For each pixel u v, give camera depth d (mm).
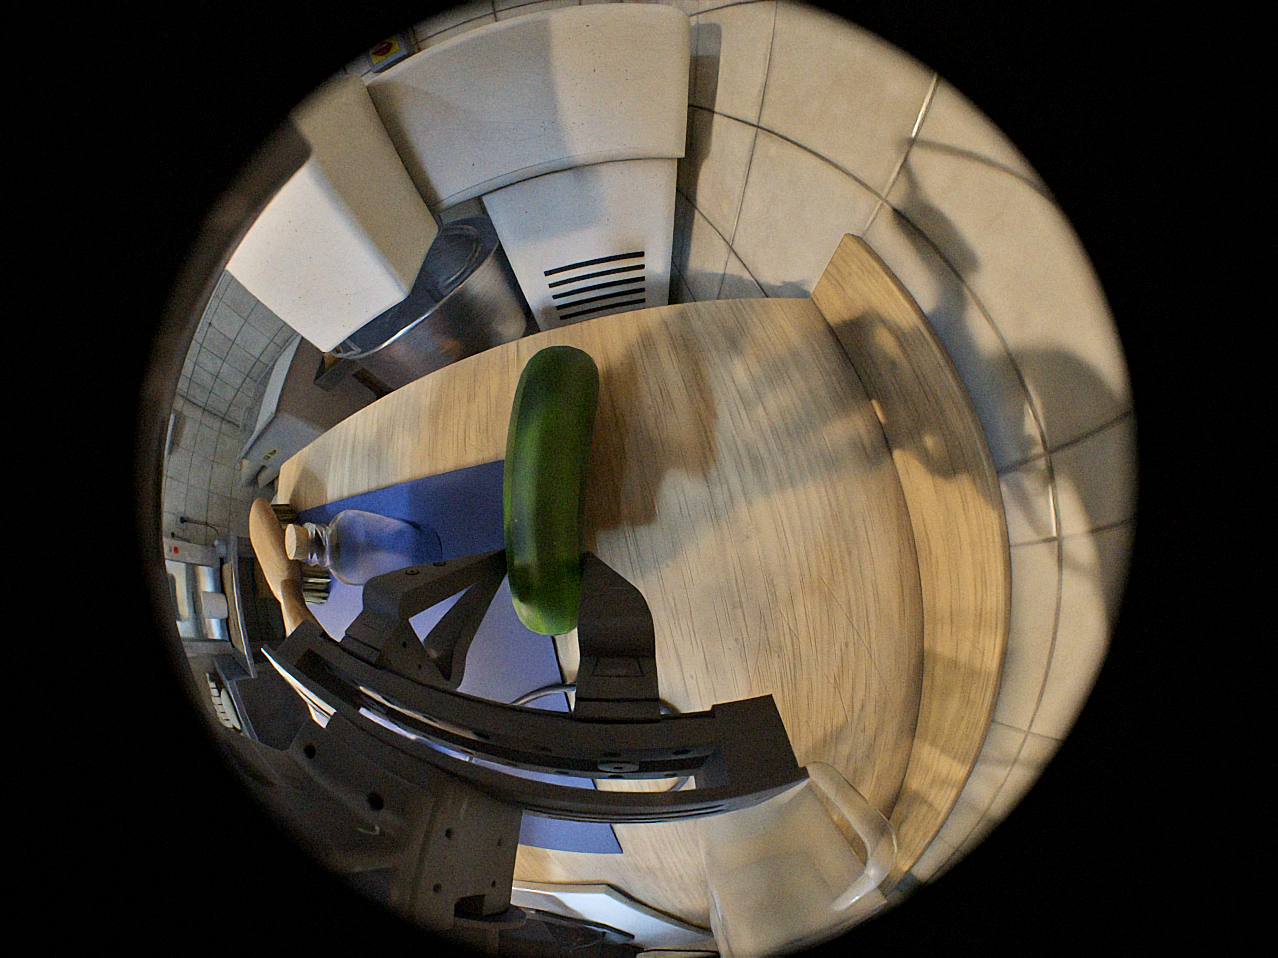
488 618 147
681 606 149
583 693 52
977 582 84
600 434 175
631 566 156
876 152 59
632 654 63
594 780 119
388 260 151
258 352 432
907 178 55
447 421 182
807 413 174
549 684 137
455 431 180
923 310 108
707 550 156
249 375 462
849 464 165
